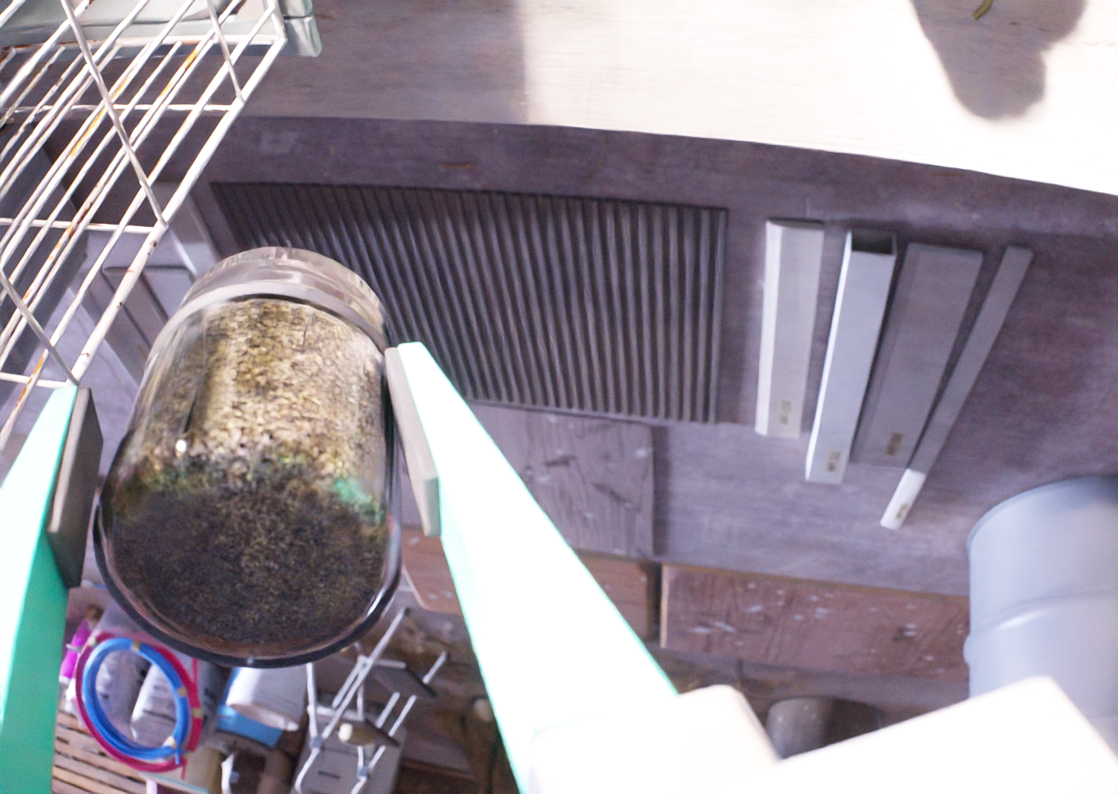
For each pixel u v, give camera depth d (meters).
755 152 1.378
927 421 1.842
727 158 1.399
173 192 1.658
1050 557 1.849
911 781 0.056
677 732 0.074
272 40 0.296
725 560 2.518
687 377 1.867
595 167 1.467
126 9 0.300
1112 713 1.572
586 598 0.090
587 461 2.211
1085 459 1.836
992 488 1.994
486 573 0.093
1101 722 1.579
